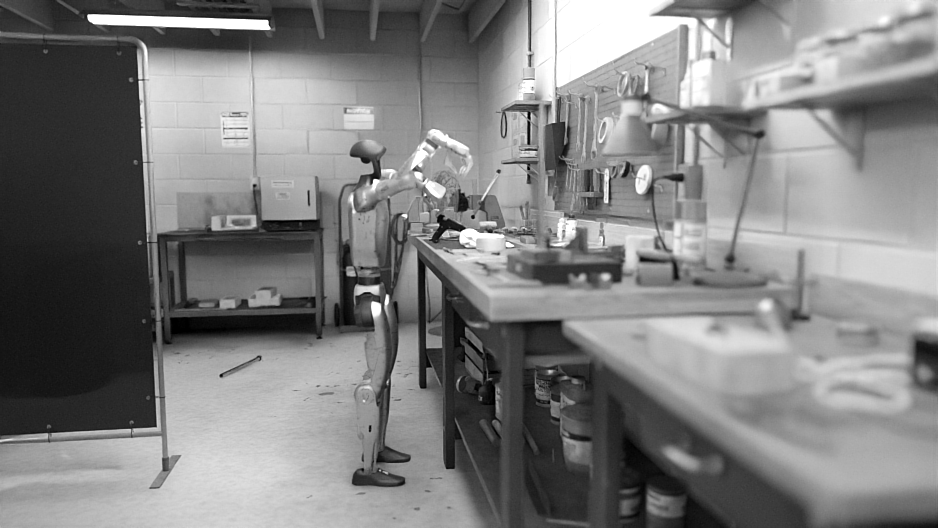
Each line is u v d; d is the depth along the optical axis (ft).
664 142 7.607
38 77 8.725
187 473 9.417
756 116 6.117
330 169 19.375
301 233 17.530
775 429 2.746
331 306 19.777
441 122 19.717
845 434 2.687
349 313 18.765
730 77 6.527
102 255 9.062
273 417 11.730
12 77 8.679
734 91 6.463
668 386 3.362
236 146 18.914
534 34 13.612
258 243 19.281
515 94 15.296
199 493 8.793
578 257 6.109
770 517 2.826
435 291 20.200
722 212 6.719
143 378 9.304
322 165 19.330
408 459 9.800
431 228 12.393
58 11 17.897
